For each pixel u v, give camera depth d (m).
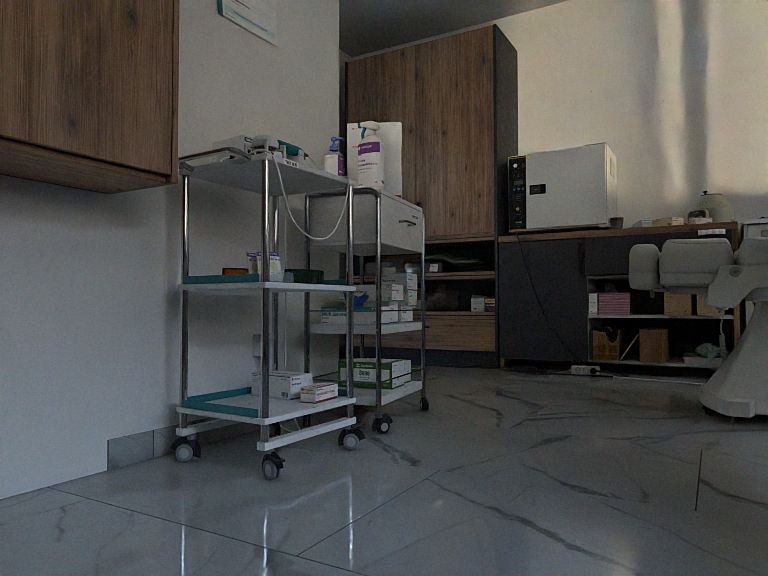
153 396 1.659
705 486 1.385
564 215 3.859
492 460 1.619
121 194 1.581
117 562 0.980
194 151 1.806
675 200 3.946
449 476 1.469
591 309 3.693
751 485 1.392
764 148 3.695
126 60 1.294
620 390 2.938
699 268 2.190
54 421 1.411
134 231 1.615
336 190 2.041
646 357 3.484
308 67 2.325
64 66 1.170
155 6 1.365
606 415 2.275
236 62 1.973
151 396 1.654
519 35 4.533
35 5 1.122
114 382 1.553
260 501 1.284
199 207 1.820
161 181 1.395
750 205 3.725
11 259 1.331
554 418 2.216
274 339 1.928
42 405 1.387
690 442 1.827
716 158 3.829
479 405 2.506
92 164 1.240
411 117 4.414
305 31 2.312
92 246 1.505
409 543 1.056
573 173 3.836
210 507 1.246
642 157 4.059
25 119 1.102
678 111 3.951
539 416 2.257
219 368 1.881
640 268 2.340
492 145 4.079
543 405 2.503
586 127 4.257
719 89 3.831
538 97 4.444
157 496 1.318
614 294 3.643
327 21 2.446
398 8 4.460
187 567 0.961
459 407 2.458
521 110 4.509
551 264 3.828
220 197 1.898
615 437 1.897
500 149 4.131
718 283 2.117
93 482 1.424
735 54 3.790
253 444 1.810
